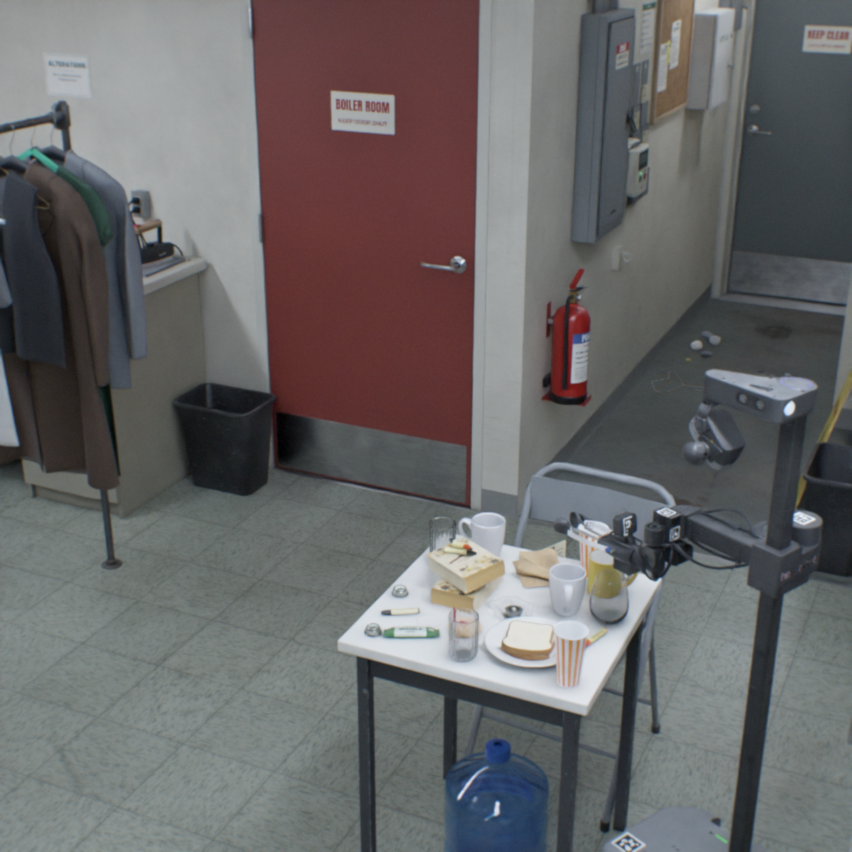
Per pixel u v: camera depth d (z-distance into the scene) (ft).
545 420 16.863
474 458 16.365
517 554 10.450
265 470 17.235
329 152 15.687
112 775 11.603
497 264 15.259
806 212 24.592
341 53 15.145
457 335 15.846
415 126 15.079
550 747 12.003
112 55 16.506
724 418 8.192
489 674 8.836
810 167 24.263
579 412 18.280
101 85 16.746
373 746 9.684
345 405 16.940
